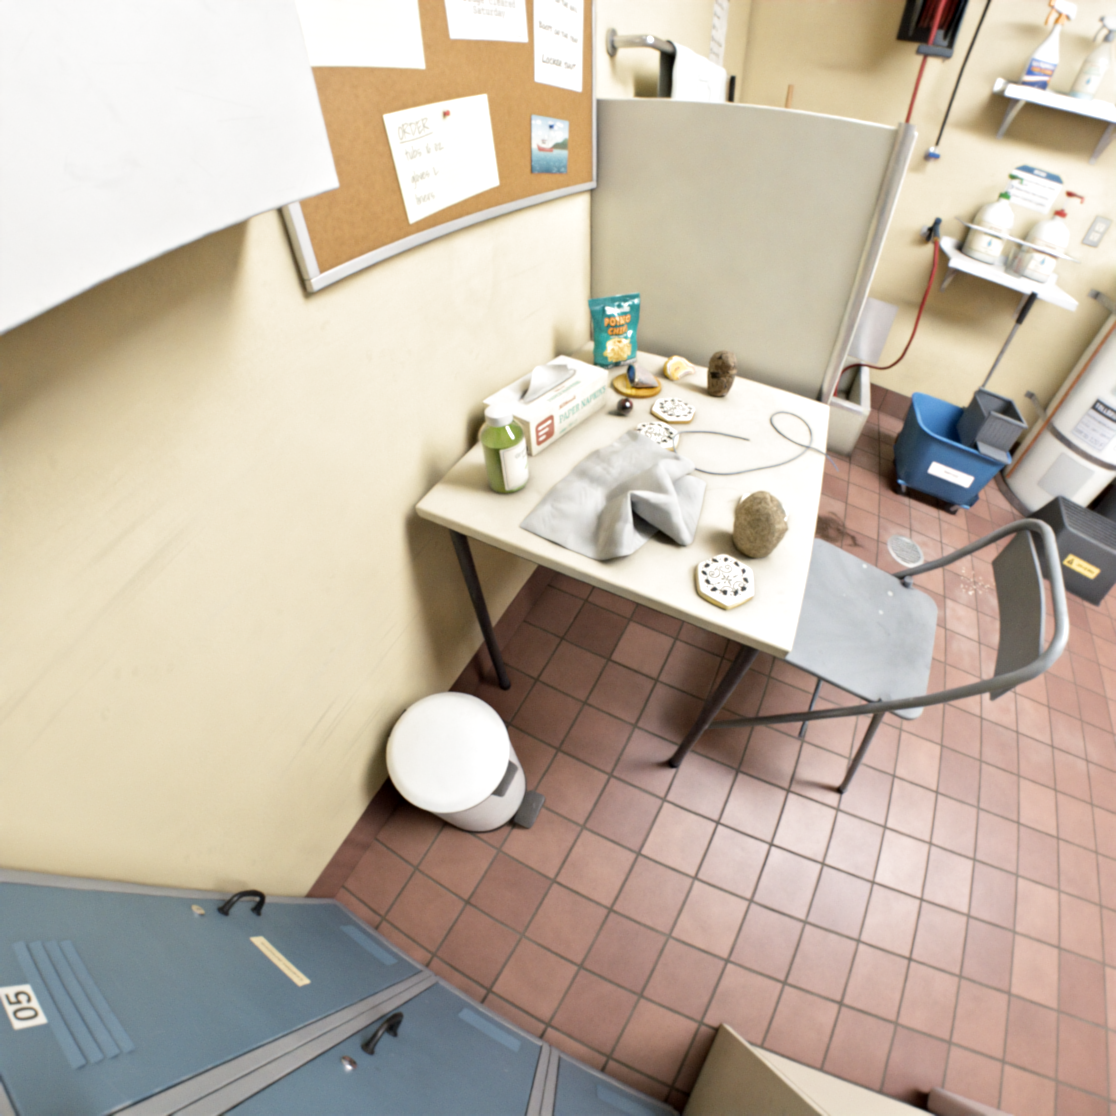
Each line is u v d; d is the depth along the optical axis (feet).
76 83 0.410
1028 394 5.501
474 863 3.307
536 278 2.716
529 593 4.668
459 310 2.240
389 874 3.220
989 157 3.835
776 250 2.525
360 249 1.509
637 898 3.105
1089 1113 1.603
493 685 4.336
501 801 2.976
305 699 2.232
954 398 6.326
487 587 3.788
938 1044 2.109
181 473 1.279
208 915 1.552
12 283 0.465
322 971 1.775
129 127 0.503
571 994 2.651
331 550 2.096
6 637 0.872
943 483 5.241
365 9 0.987
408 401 2.199
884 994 2.407
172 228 0.655
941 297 5.413
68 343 0.825
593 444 2.688
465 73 1.446
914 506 5.731
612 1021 2.513
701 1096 2.022
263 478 1.606
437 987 2.429
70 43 0.377
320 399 1.716
